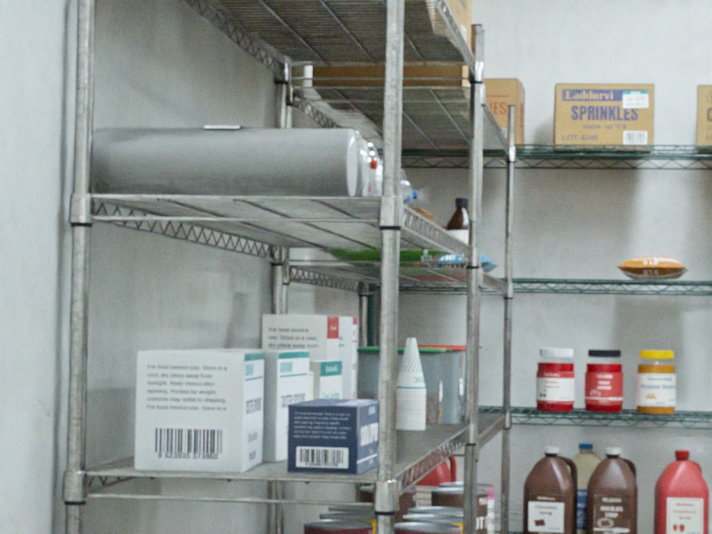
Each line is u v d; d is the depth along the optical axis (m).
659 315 5.771
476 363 3.887
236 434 2.483
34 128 2.374
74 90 2.549
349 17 3.357
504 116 5.481
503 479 5.266
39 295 2.405
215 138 2.517
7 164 2.270
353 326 3.778
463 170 5.873
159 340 3.051
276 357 2.699
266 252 3.833
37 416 2.403
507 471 5.266
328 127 4.652
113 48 2.745
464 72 4.090
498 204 5.854
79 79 2.481
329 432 2.497
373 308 5.427
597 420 5.331
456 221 5.086
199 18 3.313
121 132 2.545
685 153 5.533
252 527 3.878
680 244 5.770
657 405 5.365
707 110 5.397
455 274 4.426
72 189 2.546
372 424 2.609
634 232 5.791
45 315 2.432
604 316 5.794
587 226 5.812
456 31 3.396
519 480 5.813
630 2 5.818
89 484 2.540
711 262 5.754
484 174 5.863
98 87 2.667
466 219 5.088
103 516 2.726
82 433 2.468
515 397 5.824
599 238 5.805
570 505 5.389
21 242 2.328
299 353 2.829
